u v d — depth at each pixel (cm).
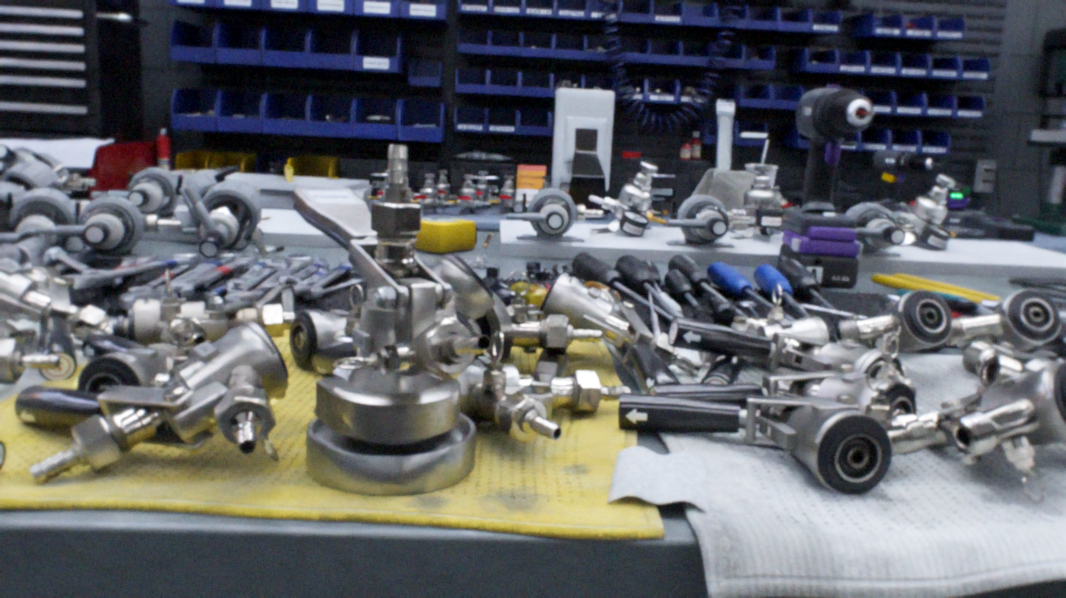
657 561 43.0
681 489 46.4
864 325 70.7
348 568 42.3
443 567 42.5
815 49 319.1
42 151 247.7
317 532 42.0
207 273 90.2
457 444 47.1
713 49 298.7
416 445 46.9
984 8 319.0
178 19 308.8
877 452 48.1
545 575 42.8
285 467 48.6
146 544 41.6
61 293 69.3
